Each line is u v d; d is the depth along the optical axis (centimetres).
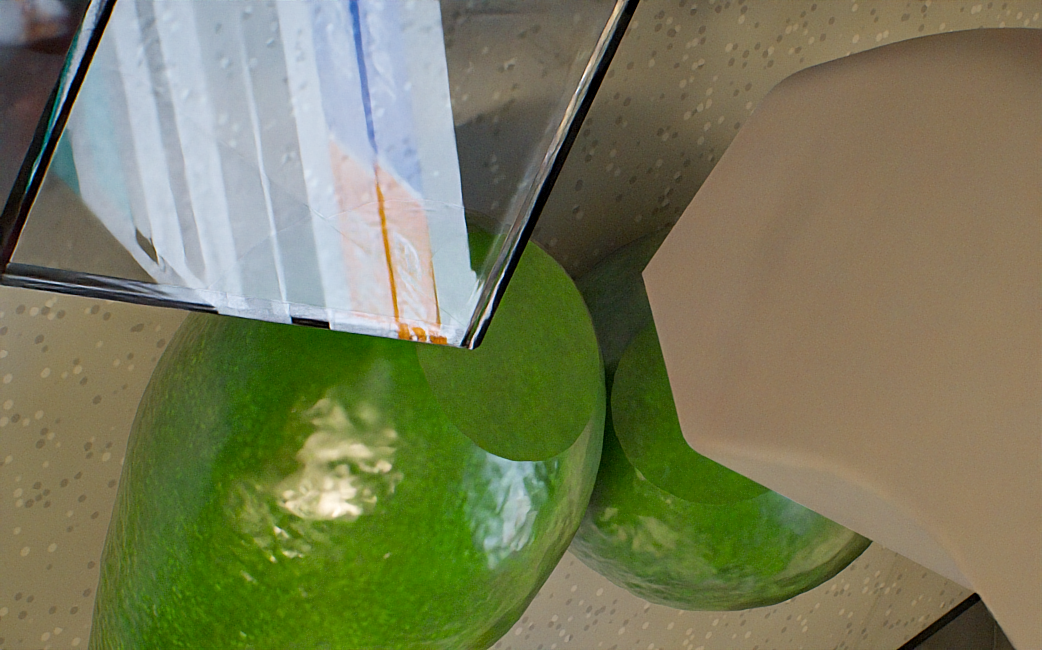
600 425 44.4
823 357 11.3
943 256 10.7
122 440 46.9
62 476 46.4
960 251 10.5
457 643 44.2
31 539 46.6
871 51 13.2
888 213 11.5
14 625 47.3
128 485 44.4
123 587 44.7
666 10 50.8
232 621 43.3
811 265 12.0
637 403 47.7
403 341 42.1
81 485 46.8
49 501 46.5
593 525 48.6
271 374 42.3
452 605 43.3
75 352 45.2
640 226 53.3
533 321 43.7
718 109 53.2
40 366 44.8
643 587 49.9
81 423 46.1
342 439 42.0
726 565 48.6
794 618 63.9
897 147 11.8
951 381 10.1
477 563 43.0
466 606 43.4
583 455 43.9
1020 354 9.7
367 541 42.2
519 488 42.8
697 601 50.1
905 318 10.7
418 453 42.0
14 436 45.2
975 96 11.3
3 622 47.1
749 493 47.8
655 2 50.5
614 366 47.7
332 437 42.0
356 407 41.9
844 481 10.7
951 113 11.4
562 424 43.5
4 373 44.4
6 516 45.9
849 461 10.5
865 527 12.2
